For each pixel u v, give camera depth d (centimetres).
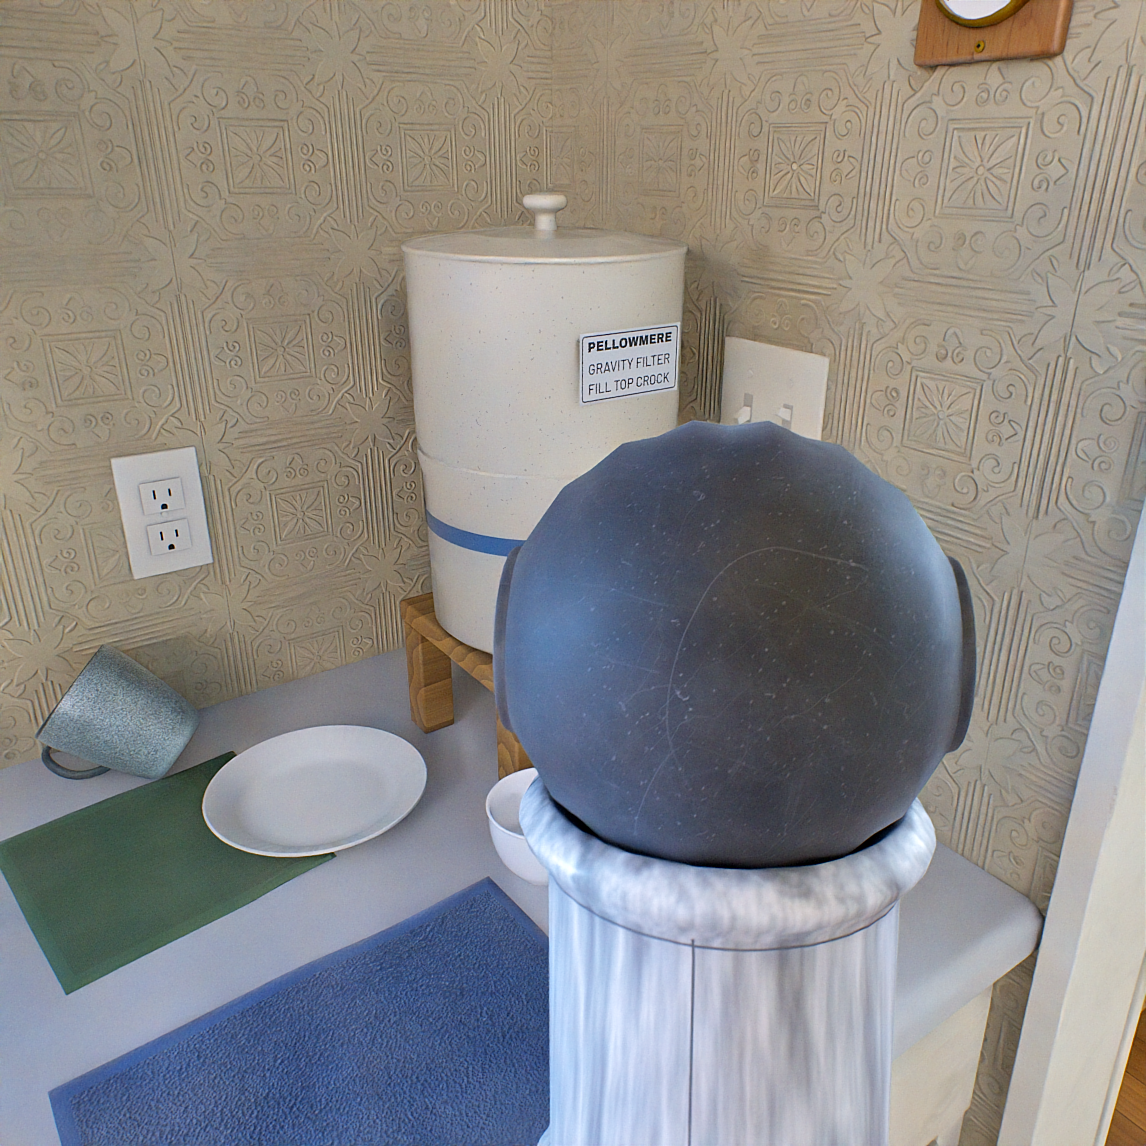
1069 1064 77.9
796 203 76.4
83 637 88.2
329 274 90.6
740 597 17.0
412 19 87.9
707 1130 19.4
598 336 67.9
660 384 72.6
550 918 22.1
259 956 67.7
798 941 18.6
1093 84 57.5
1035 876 72.8
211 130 81.3
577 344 68.1
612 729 17.6
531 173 99.5
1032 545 66.8
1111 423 60.8
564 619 18.3
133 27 76.0
